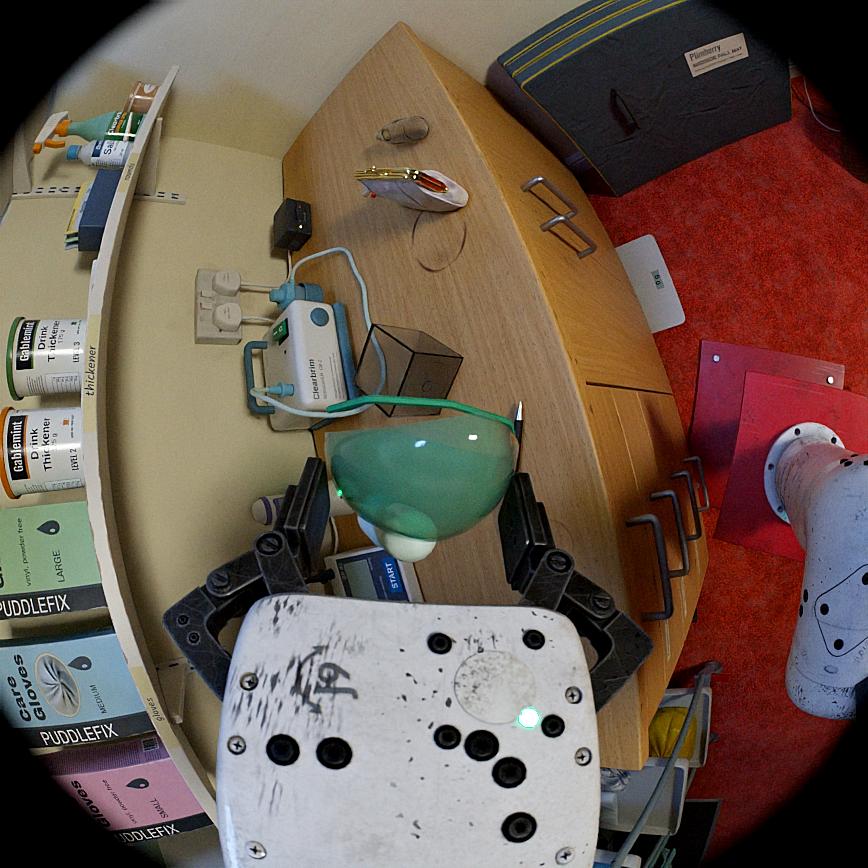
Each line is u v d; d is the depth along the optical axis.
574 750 0.066
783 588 0.723
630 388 0.558
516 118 0.747
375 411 0.542
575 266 0.531
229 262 0.651
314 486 0.142
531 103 0.772
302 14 0.396
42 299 0.366
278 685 0.075
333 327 0.550
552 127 0.872
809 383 0.300
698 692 0.728
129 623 0.240
